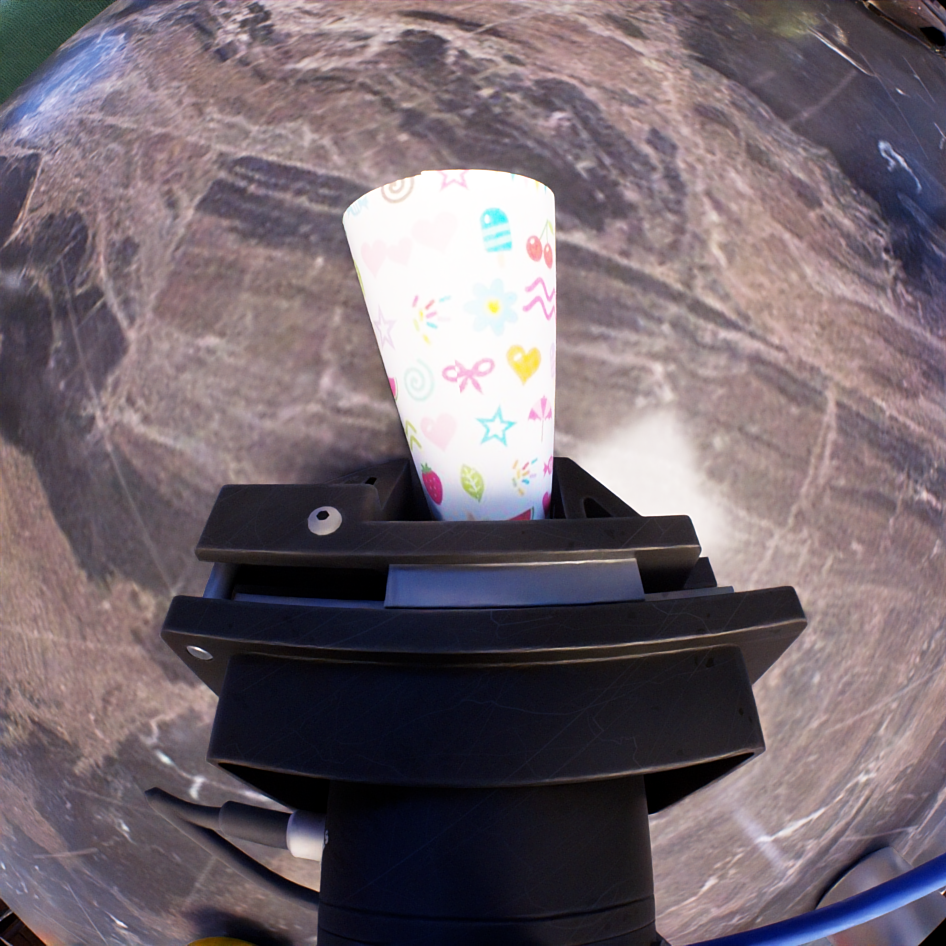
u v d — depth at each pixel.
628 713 0.061
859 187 0.145
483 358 0.107
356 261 0.115
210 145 0.150
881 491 0.146
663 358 0.147
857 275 0.146
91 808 0.152
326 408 0.149
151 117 0.151
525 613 0.070
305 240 0.149
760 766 0.146
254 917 0.151
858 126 0.145
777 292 0.146
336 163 0.149
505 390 0.109
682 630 0.066
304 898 0.066
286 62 0.150
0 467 0.152
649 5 0.147
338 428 0.149
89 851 0.153
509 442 0.113
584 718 0.061
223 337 0.150
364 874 0.050
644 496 0.148
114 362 0.151
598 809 0.056
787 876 0.146
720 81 0.146
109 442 0.151
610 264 0.148
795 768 0.146
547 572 0.078
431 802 0.056
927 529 0.145
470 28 0.148
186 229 0.150
